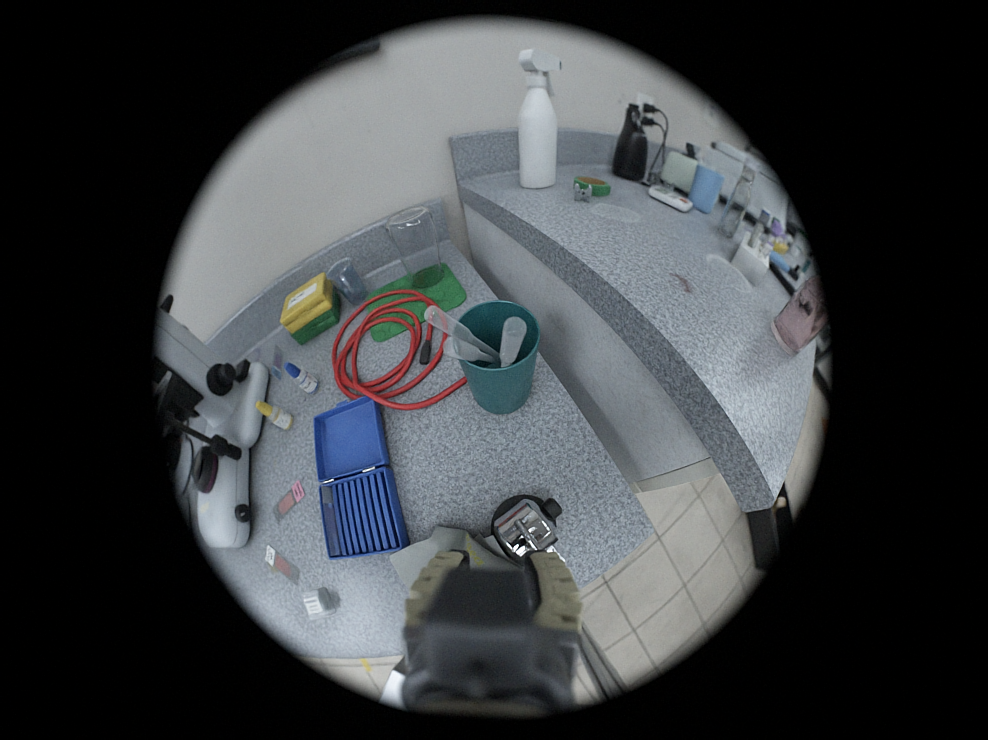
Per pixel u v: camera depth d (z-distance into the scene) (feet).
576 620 0.174
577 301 0.815
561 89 0.918
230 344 1.100
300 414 0.918
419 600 0.213
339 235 1.196
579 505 0.651
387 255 1.426
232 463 0.645
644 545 2.253
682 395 0.492
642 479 0.809
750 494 0.304
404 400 0.914
